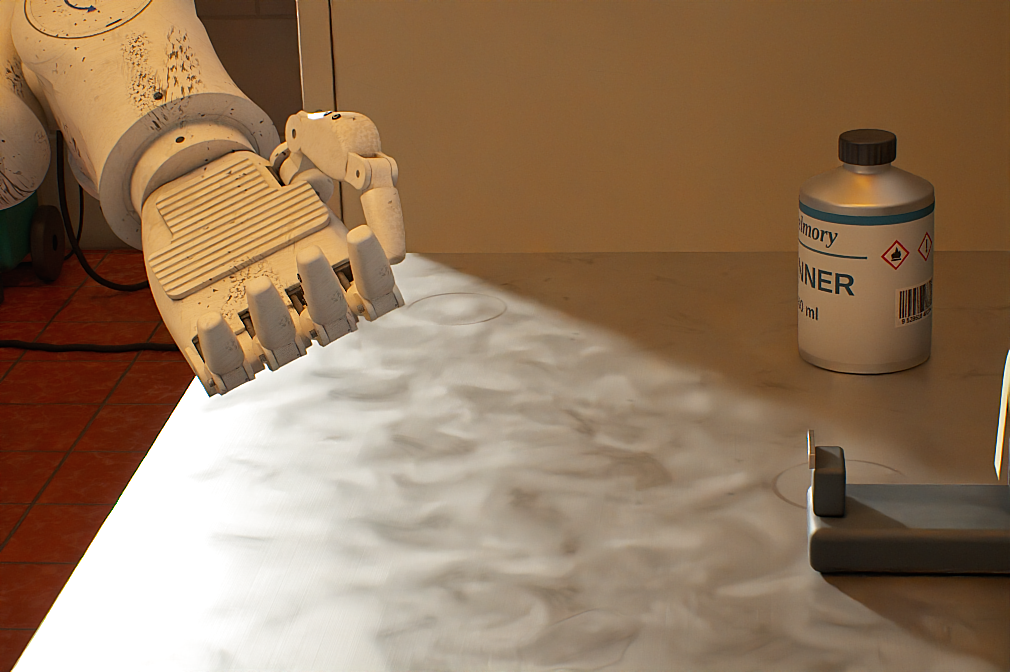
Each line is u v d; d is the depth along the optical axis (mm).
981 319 1525
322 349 1516
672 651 1107
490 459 1334
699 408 1396
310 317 867
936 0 1709
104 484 3532
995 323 1517
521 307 1580
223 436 1381
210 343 851
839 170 1436
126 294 4376
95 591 1191
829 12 1719
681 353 1485
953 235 1765
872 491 1213
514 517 1258
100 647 1132
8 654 3020
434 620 1146
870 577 1174
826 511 1182
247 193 947
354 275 860
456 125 1775
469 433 1372
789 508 1256
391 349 1511
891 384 1422
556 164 1777
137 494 1305
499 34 1749
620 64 1747
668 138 1762
